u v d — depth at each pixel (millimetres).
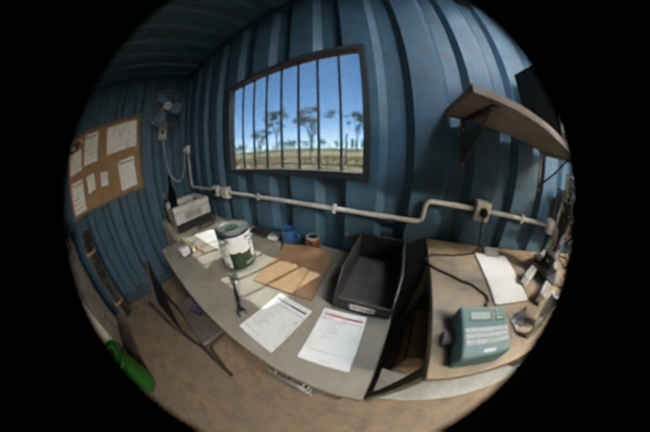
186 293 1187
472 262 418
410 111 521
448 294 326
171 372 321
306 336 397
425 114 484
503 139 337
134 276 843
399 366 469
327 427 248
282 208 1001
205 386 375
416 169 577
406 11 265
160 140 1082
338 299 491
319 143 763
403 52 415
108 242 555
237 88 862
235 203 1165
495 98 145
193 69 987
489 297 245
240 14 450
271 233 981
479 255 436
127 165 751
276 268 707
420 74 423
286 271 688
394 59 465
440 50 333
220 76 879
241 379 548
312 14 455
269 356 317
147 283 983
